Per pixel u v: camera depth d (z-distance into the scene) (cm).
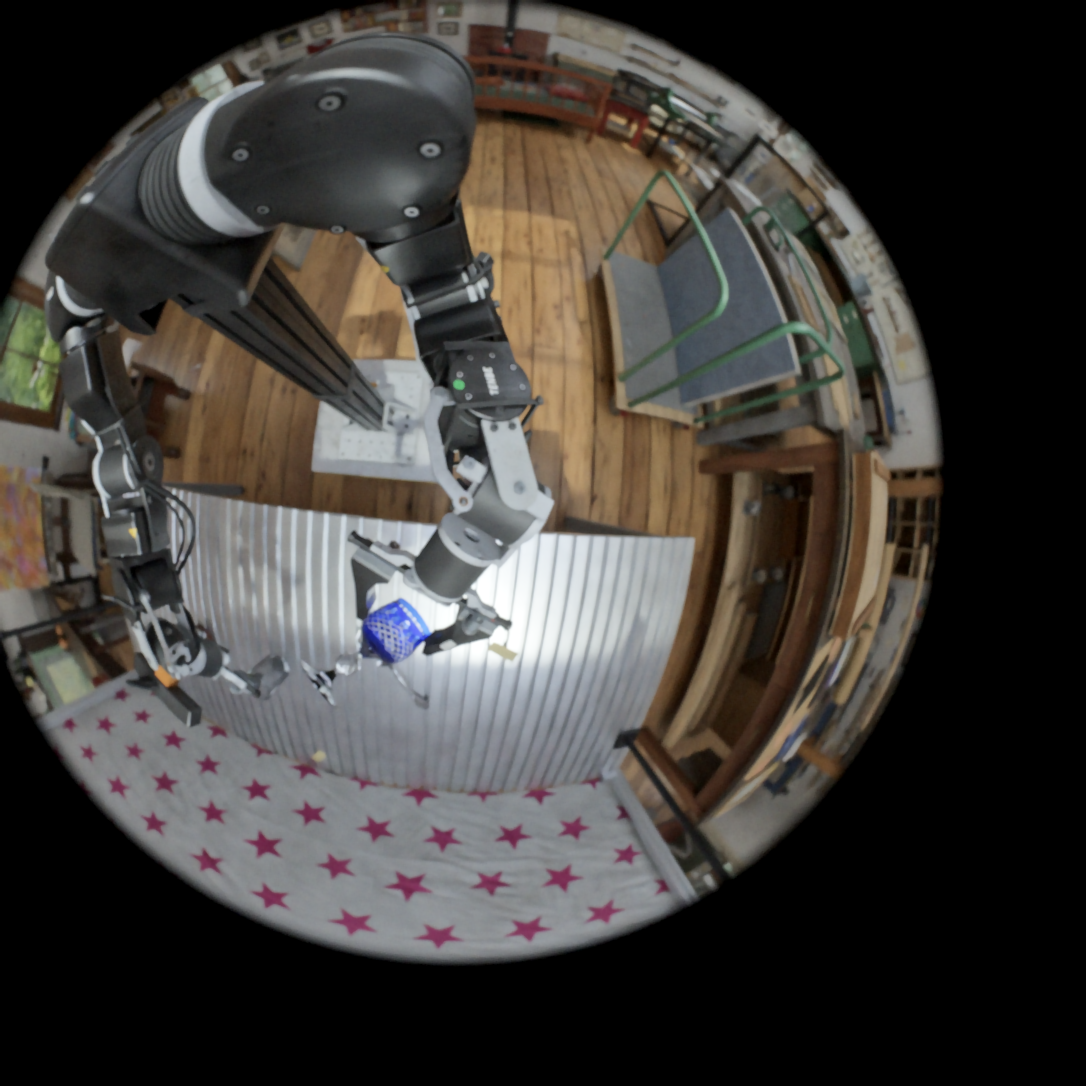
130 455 16.9
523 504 19.5
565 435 123.5
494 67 100.9
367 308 125.6
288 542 50.5
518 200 128.8
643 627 49.9
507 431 20.7
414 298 25.5
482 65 111.0
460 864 23.9
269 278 20.2
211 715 48.4
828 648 32.5
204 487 94.2
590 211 128.9
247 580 50.2
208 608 49.8
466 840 31.6
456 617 26.9
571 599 50.2
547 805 41.8
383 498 122.5
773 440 107.6
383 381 75.3
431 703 49.3
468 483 24.0
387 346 124.8
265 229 9.6
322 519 50.7
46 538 54.2
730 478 122.8
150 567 20.3
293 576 51.1
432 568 23.5
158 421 101.9
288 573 50.3
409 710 50.4
